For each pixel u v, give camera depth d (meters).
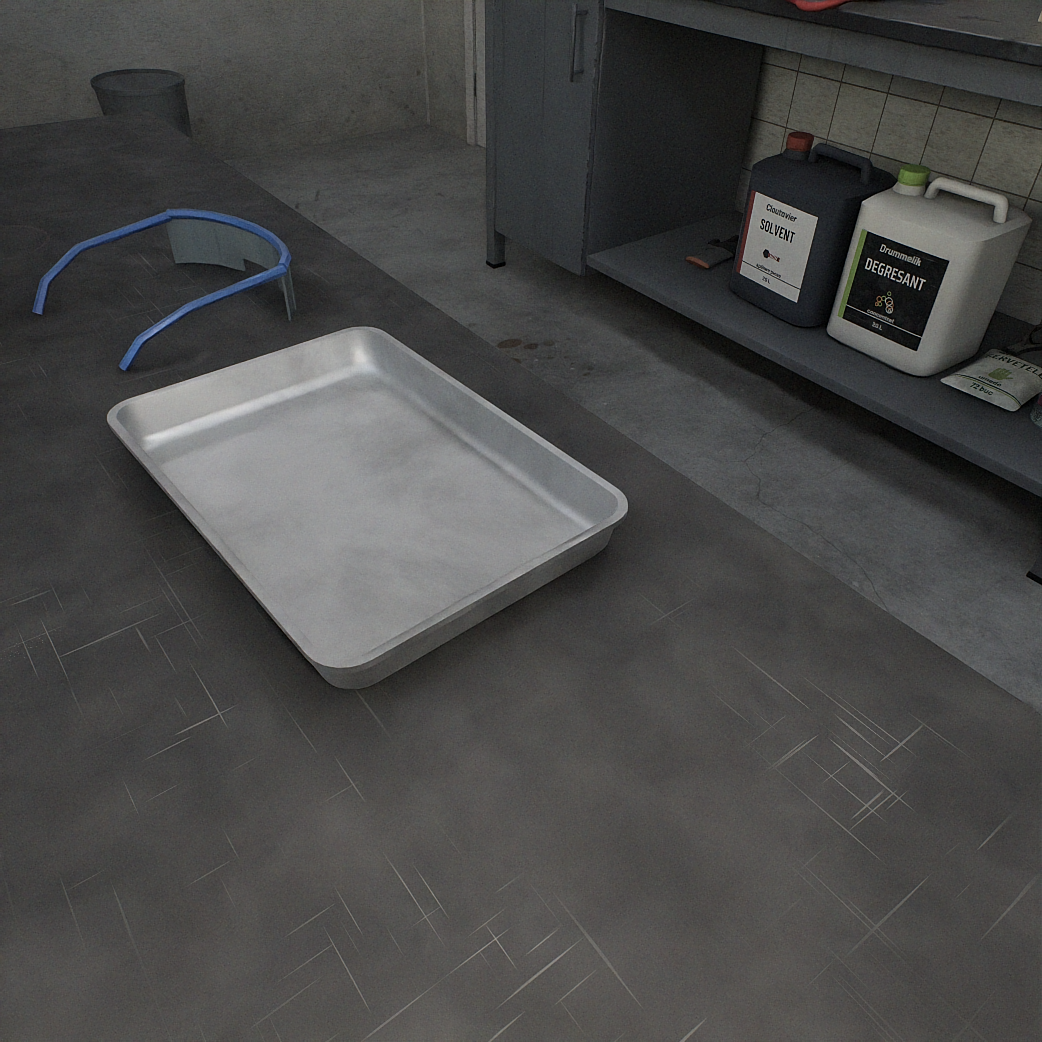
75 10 3.107
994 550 1.820
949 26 1.485
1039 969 0.305
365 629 0.419
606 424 0.565
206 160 0.955
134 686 0.391
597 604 0.437
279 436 0.545
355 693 0.390
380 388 0.592
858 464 2.051
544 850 0.333
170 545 0.465
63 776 0.355
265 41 3.525
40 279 0.713
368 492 0.502
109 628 0.418
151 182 0.896
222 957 0.301
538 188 2.534
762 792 0.355
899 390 1.928
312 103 3.762
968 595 1.713
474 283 2.791
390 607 0.430
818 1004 0.294
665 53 2.292
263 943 0.305
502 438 0.520
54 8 3.070
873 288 1.956
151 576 0.446
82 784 0.353
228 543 0.465
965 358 2.011
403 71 3.936
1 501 0.491
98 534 0.471
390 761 0.363
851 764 0.367
